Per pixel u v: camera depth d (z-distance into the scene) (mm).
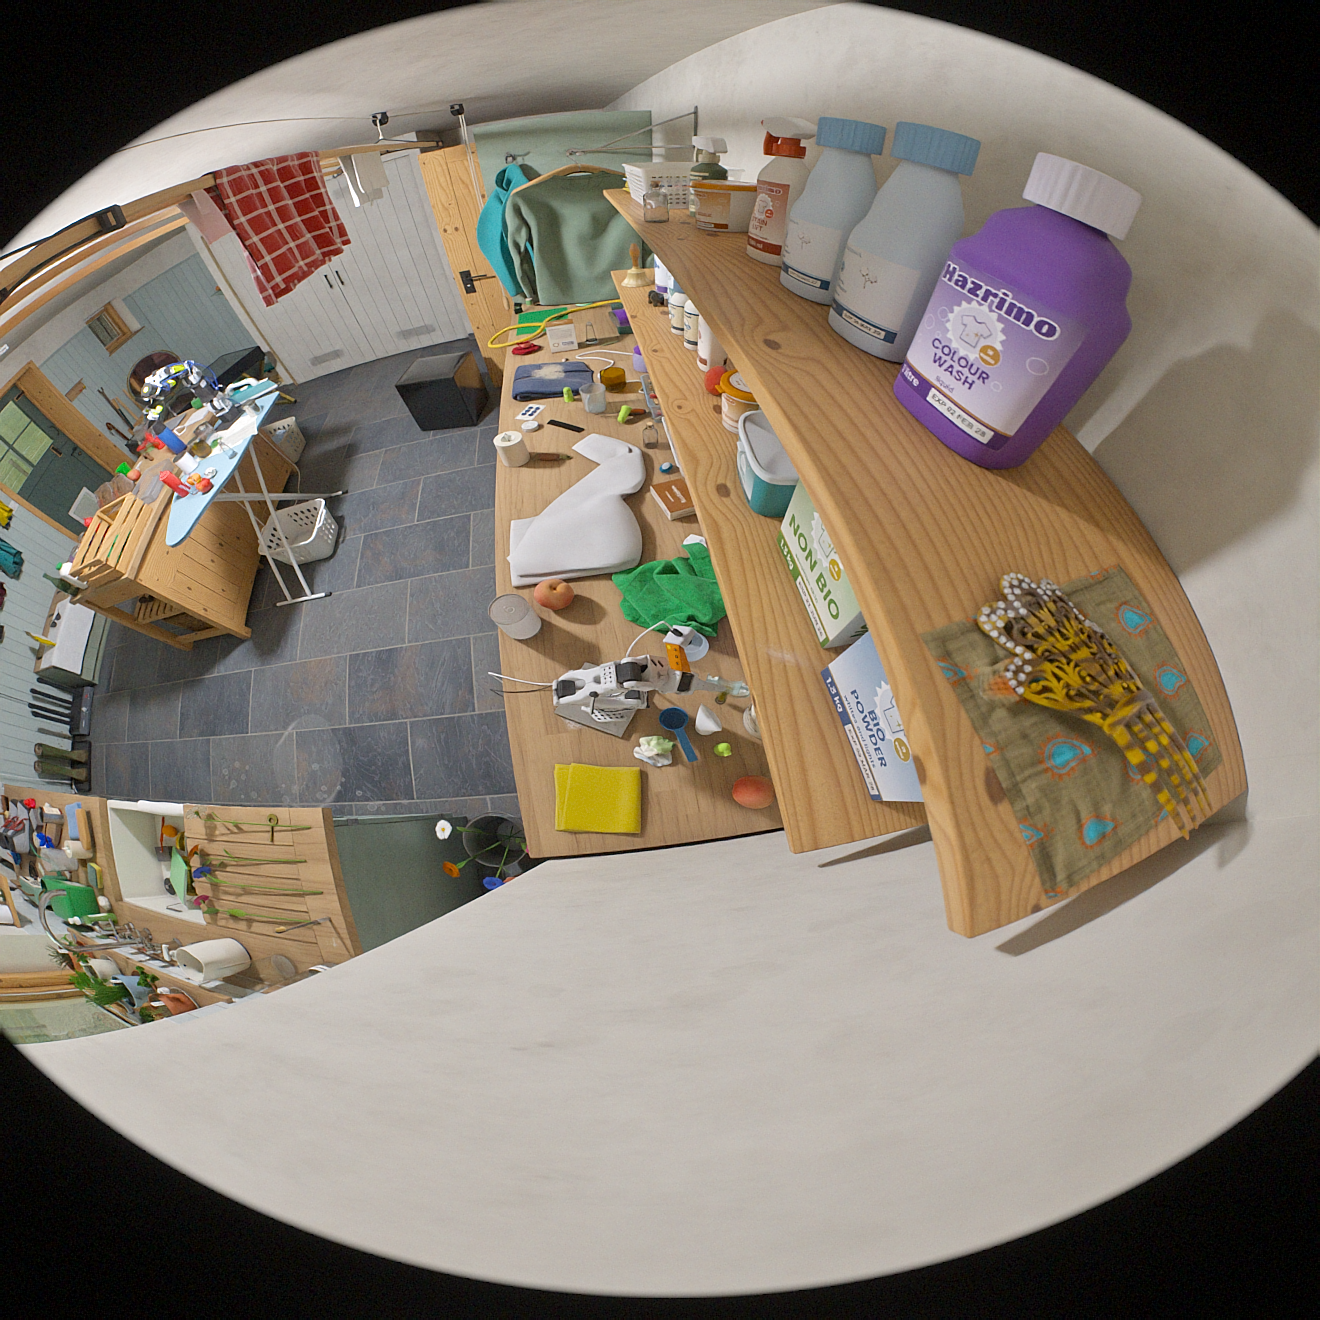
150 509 1334
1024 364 176
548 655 1032
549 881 627
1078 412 272
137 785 1670
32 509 1367
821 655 578
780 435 287
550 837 878
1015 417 210
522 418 1344
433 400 2314
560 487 1220
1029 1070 64
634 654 1032
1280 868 90
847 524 240
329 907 803
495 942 325
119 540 1167
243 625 1992
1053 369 167
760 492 607
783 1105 84
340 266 1991
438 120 761
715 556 634
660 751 918
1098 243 89
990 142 117
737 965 240
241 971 684
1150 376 187
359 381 2938
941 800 186
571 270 1226
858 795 510
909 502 247
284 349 2584
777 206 314
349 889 884
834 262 297
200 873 764
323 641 2029
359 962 246
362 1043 123
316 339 2619
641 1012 183
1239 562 176
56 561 1702
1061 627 201
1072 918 172
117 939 535
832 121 136
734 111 364
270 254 303
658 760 934
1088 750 188
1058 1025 84
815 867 501
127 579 1225
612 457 1240
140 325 1759
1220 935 79
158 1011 370
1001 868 169
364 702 1912
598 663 1024
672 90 446
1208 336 119
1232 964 56
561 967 262
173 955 569
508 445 1162
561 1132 72
